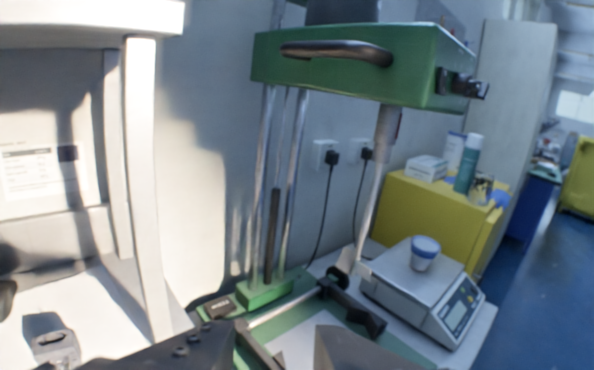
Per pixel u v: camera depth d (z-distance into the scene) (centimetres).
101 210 44.4
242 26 55.2
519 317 151.2
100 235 45.4
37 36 18.7
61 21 14.4
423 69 26.8
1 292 27.8
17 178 35.7
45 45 27.3
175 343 10.0
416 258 79.3
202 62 52.4
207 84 54.8
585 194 327.3
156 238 26.6
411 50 27.4
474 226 89.7
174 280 64.3
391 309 76.0
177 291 65.8
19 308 29.9
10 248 34.4
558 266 213.6
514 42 141.9
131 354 8.3
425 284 74.9
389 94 30.2
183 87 51.6
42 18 13.4
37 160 37.4
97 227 44.6
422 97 27.5
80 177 43.4
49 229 38.6
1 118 31.7
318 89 38.2
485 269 205.1
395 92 29.6
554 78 967.8
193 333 11.4
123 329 32.8
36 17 13.2
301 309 69.9
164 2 18.6
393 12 87.4
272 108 53.2
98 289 38.4
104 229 45.6
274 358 48.7
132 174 23.1
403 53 28.1
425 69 26.7
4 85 30.7
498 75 153.3
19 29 14.2
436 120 140.2
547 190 215.0
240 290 67.2
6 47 25.9
